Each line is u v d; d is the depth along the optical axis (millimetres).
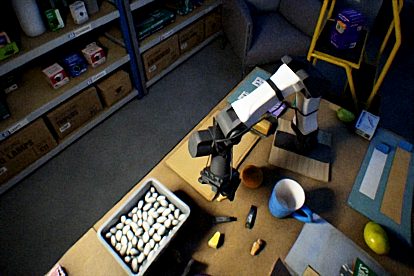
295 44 2212
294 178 901
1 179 1594
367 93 1651
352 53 1572
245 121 675
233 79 2510
